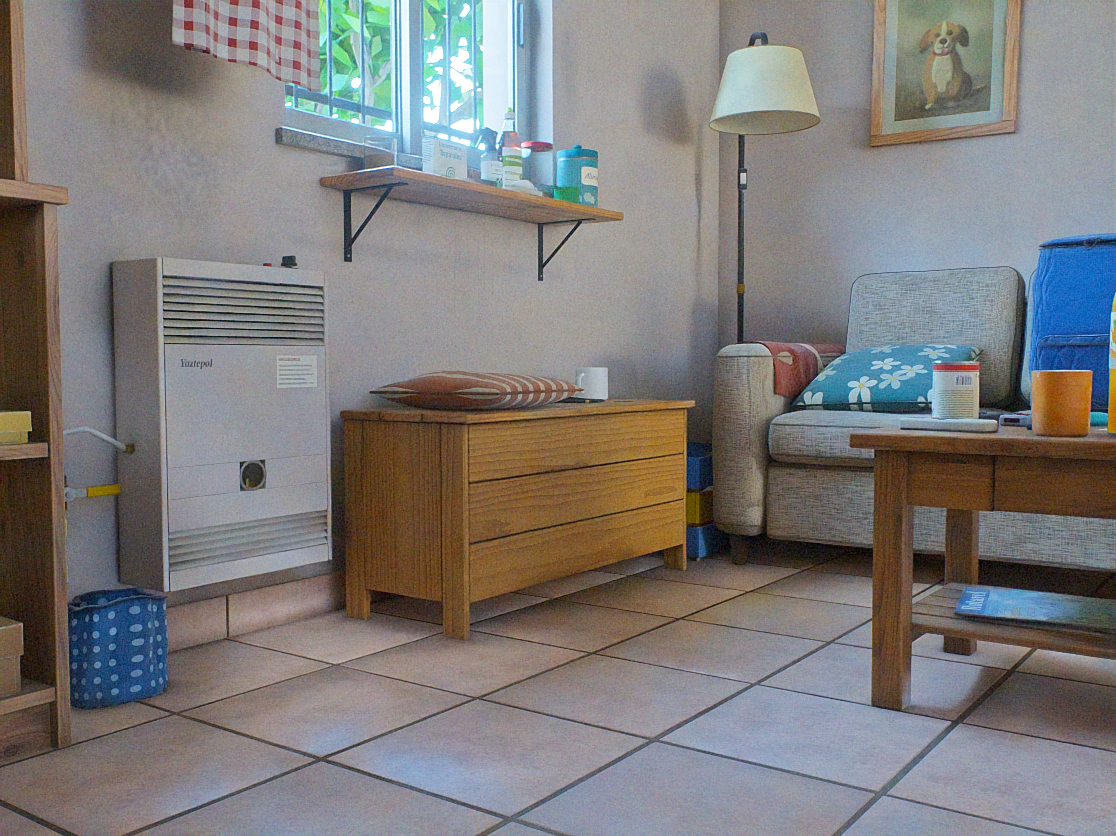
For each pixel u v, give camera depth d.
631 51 3.338
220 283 1.969
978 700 1.755
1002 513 2.485
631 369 3.390
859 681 1.855
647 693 1.791
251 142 2.191
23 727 1.518
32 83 1.823
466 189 2.393
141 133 1.991
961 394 1.743
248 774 1.444
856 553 3.092
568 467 2.407
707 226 3.768
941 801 1.348
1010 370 2.935
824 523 2.742
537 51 3.037
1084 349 2.452
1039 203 3.206
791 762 1.481
